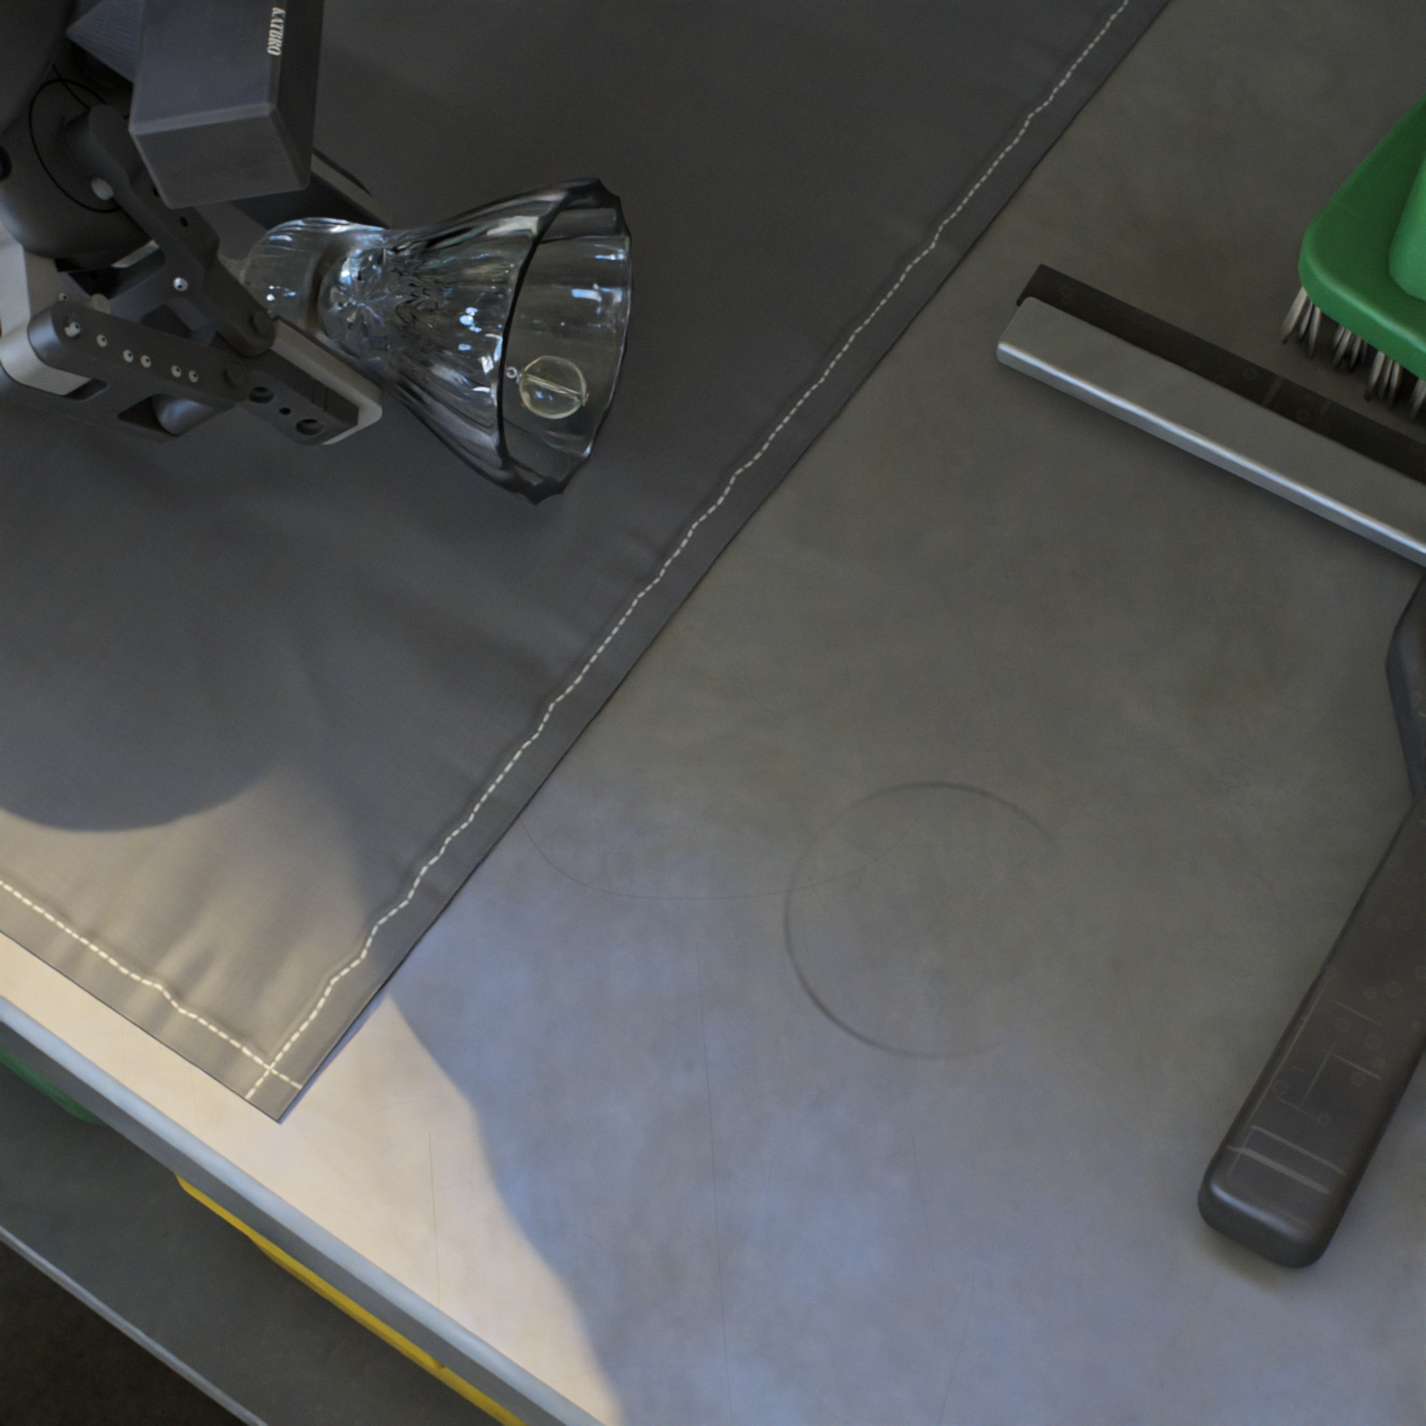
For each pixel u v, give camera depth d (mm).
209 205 821
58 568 774
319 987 724
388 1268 696
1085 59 837
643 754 750
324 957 728
